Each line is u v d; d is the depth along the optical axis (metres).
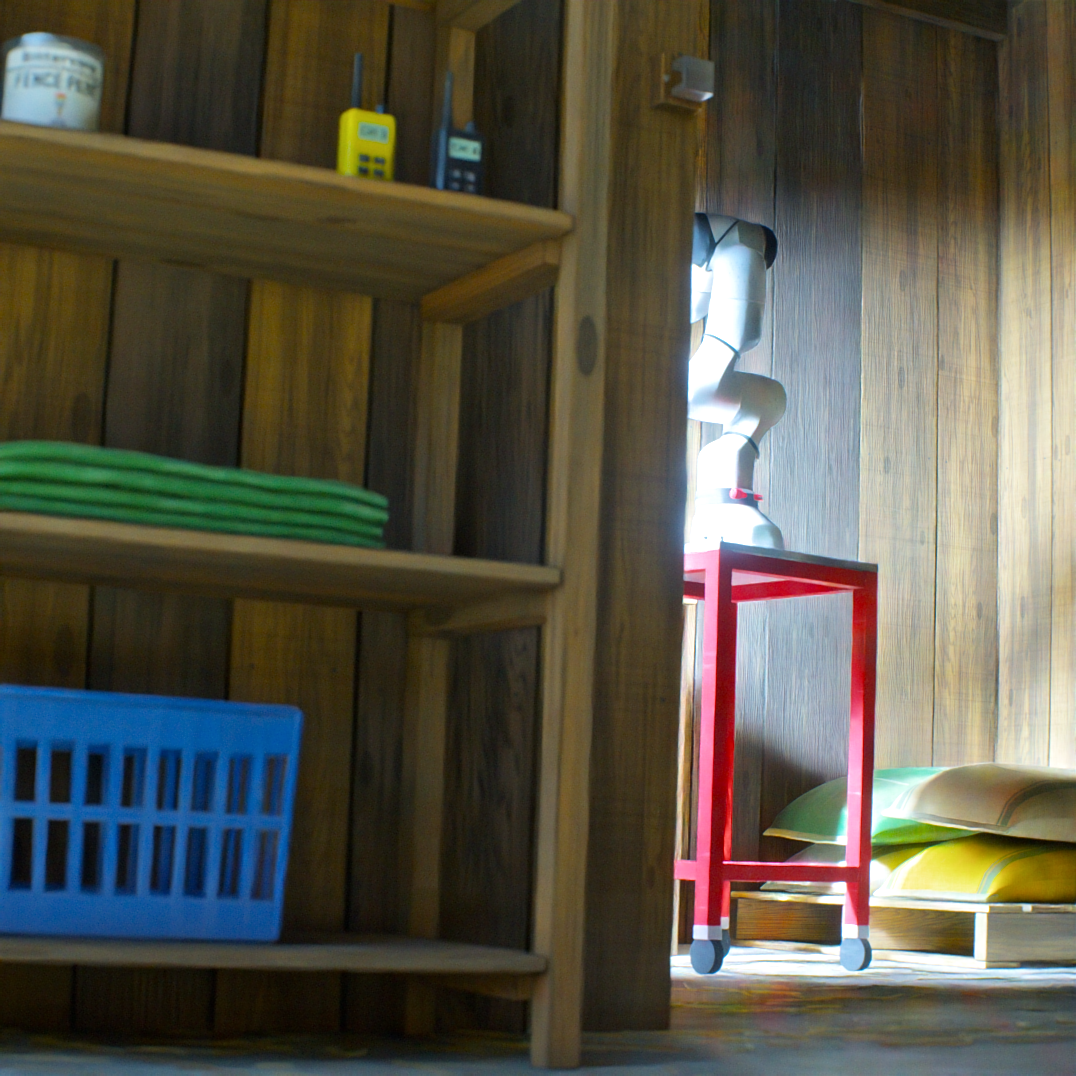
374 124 2.390
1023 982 4.025
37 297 2.492
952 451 5.881
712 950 4.001
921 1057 2.484
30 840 2.428
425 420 2.662
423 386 2.677
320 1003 2.562
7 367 2.468
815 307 5.717
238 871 2.299
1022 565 5.831
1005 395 5.959
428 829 2.597
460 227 2.353
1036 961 4.854
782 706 5.550
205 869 2.396
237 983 2.519
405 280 2.587
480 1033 2.647
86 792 2.460
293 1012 2.546
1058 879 4.656
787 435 5.637
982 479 5.920
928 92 5.970
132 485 2.128
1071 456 5.688
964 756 5.802
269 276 2.589
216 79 2.615
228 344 2.591
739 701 5.495
